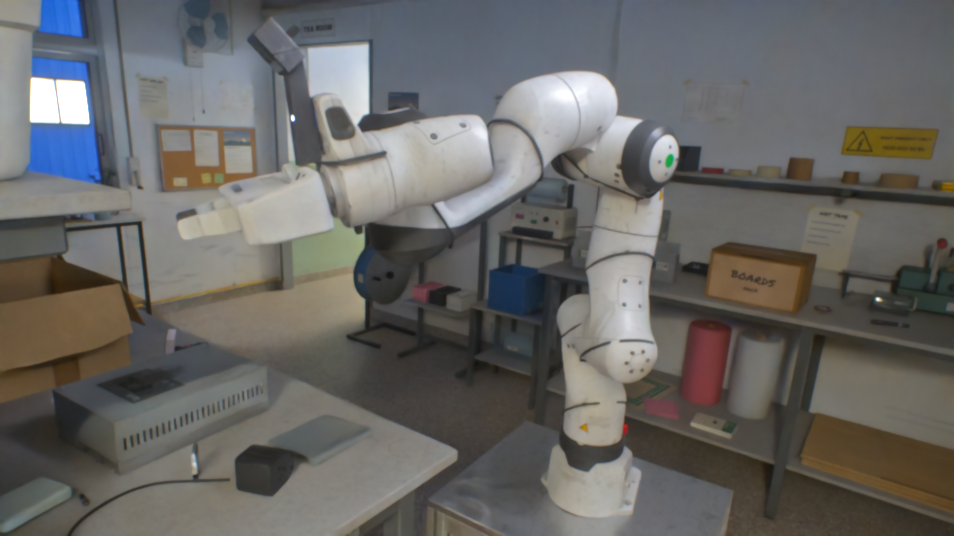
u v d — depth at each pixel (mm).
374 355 4066
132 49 4181
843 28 2620
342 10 4409
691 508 1115
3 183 536
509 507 1093
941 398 2662
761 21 2803
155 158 4452
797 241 2819
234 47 4782
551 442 1330
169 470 956
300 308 5016
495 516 1066
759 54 2834
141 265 4521
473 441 3004
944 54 2435
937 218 2488
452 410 3324
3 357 1107
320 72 5498
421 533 2305
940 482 2290
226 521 841
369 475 967
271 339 4276
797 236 2815
